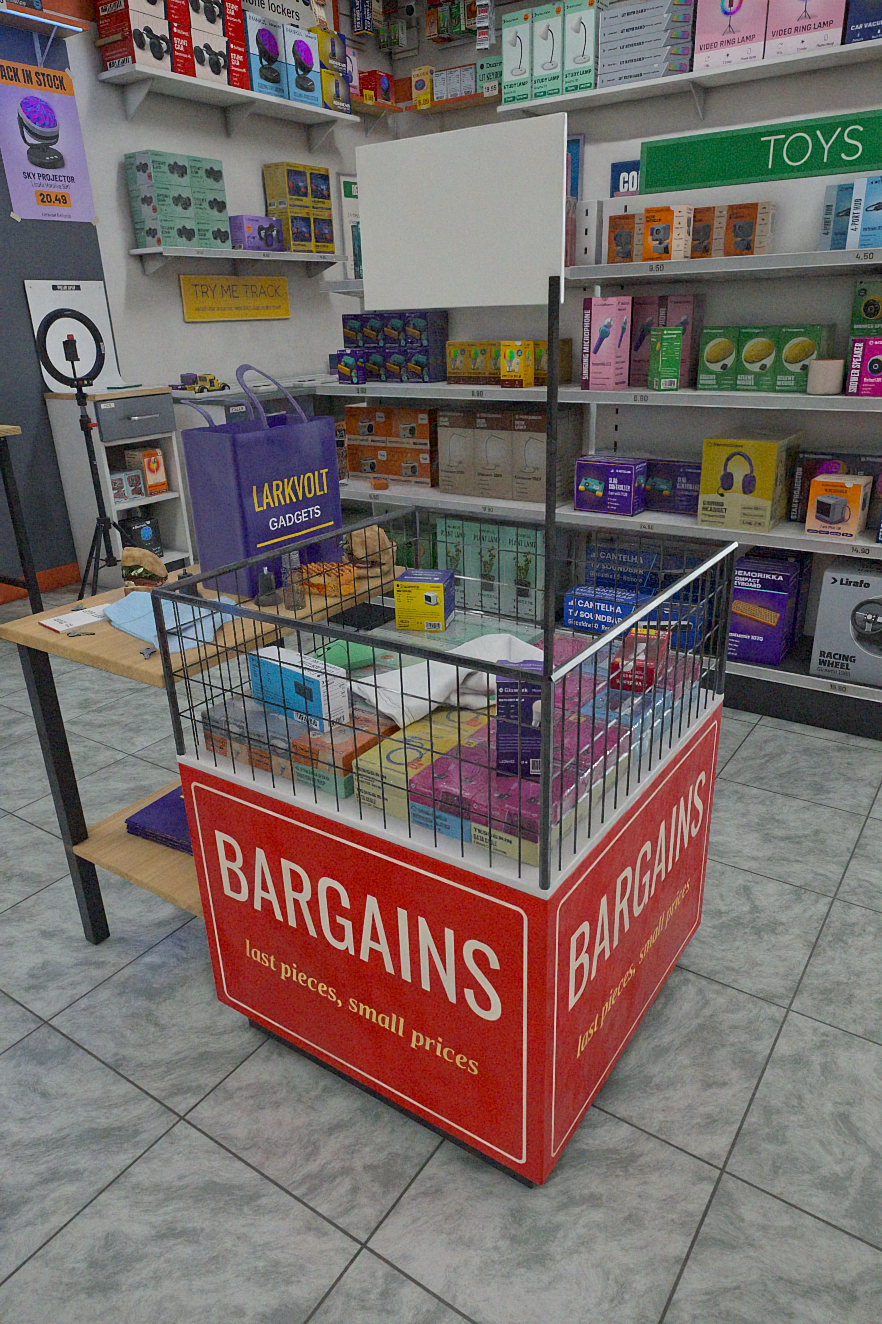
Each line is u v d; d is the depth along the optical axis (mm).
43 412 3534
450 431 2762
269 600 1409
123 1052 1349
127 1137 1209
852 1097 1233
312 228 4332
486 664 839
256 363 4416
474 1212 1093
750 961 1493
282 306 4469
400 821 1021
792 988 1431
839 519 2146
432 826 998
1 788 2132
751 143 2215
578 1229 1068
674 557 2582
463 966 1002
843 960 1488
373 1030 1148
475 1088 1065
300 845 1103
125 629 1316
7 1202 1124
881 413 2243
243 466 1380
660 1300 989
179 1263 1045
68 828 1488
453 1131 1121
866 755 2152
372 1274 1026
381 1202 1109
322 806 1058
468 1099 1081
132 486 3627
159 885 1389
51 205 3399
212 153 3965
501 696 952
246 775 1135
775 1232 1057
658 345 2292
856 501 2109
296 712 1136
